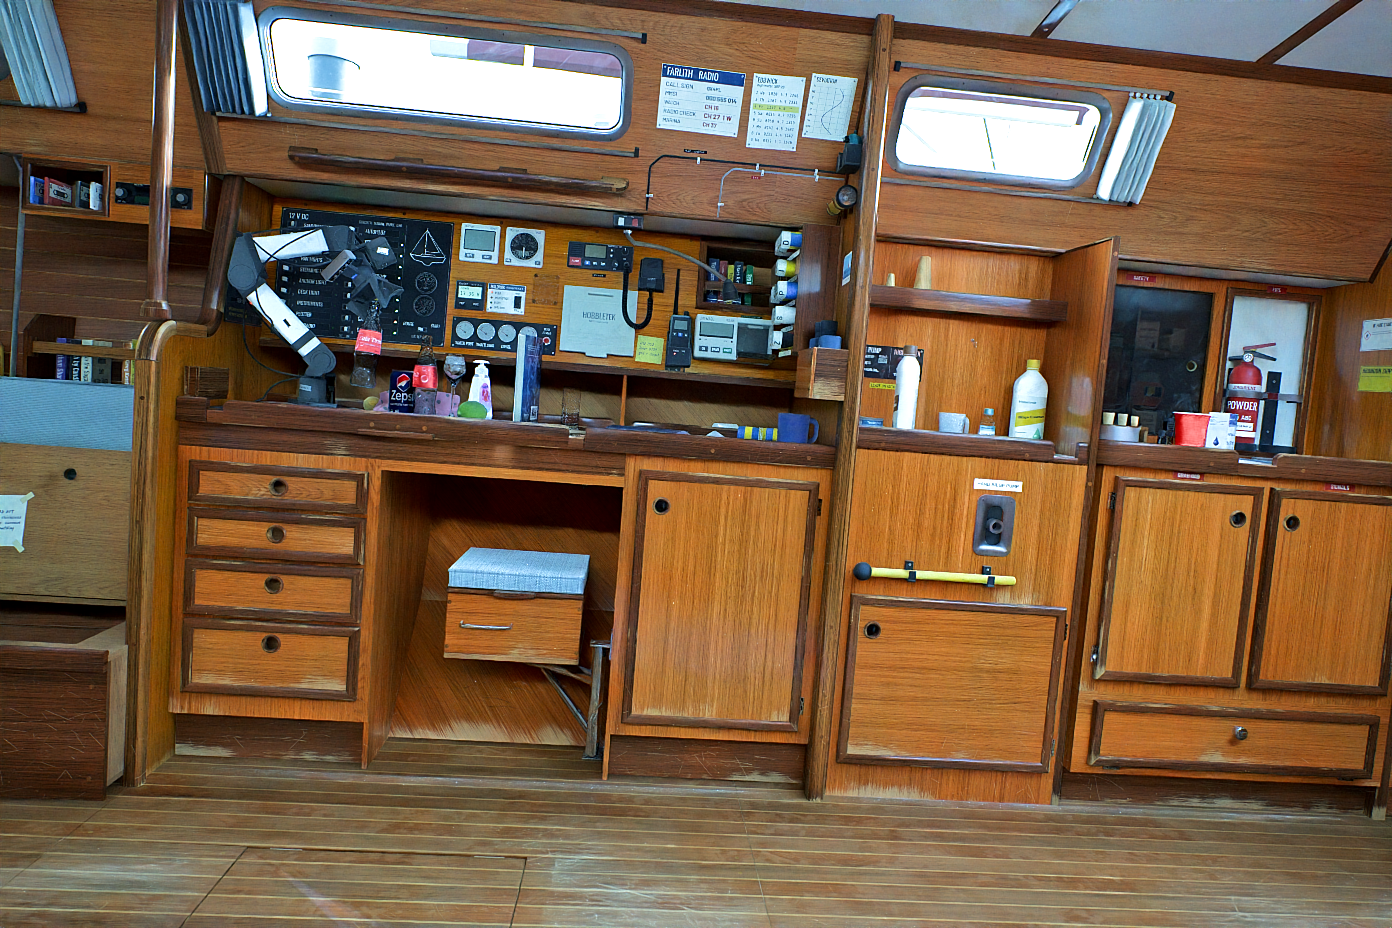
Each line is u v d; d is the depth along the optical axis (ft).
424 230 8.628
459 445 7.231
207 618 7.164
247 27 6.870
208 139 7.490
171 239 9.350
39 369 8.664
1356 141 7.757
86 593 7.788
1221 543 7.643
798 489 7.396
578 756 7.991
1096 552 7.614
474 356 8.595
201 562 7.090
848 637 7.462
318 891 5.645
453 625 7.523
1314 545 7.705
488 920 5.486
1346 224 8.177
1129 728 7.709
